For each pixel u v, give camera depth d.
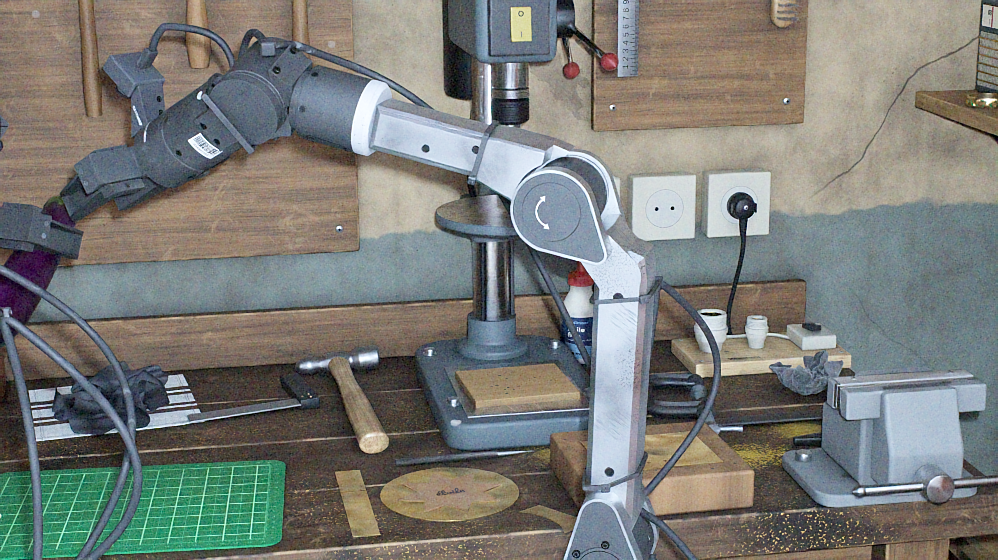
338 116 1.237
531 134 1.248
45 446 1.795
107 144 1.971
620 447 1.251
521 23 1.726
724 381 1.993
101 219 1.992
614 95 2.070
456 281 2.112
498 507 1.616
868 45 2.133
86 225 1.991
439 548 1.548
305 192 2.029
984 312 2.261
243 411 1.885
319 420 1.869
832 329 2.225
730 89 2.095
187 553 1.520
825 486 1.627
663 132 2.112
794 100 2.115
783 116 2.117
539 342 2.046
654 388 1.958
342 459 1.751
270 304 2.075
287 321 2.059
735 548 1.605
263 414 1.891
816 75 2.131
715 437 1.690
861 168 2.174
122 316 2.045
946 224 2.217
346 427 1.846
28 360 2.012
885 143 2.172
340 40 1.990
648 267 1.226
